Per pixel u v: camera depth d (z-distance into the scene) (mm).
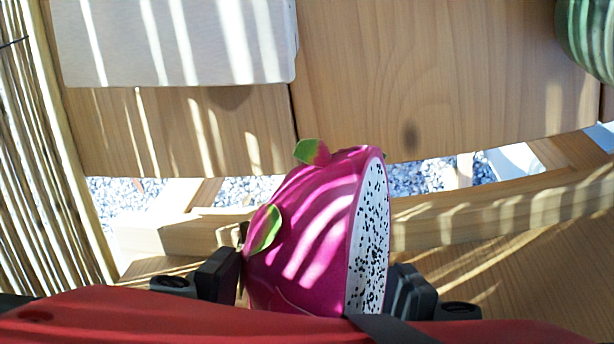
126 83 212
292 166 270
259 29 192
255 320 60
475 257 247
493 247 250
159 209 392
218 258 117
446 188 967
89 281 284
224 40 196
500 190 275
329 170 142
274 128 270
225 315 61
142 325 51
